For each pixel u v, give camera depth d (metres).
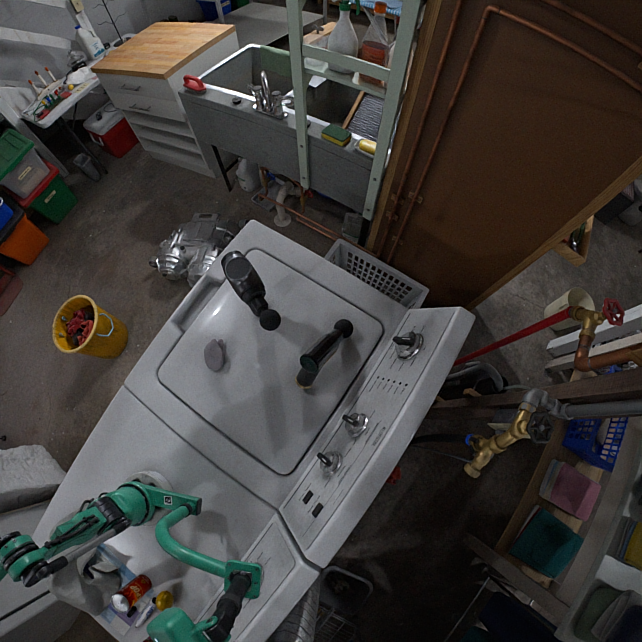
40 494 1.327
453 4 0.453
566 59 0.417
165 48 1.299
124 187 2.124
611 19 0.300
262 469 0.715
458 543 1.416
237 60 1.371
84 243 1.978
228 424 0.743
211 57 1.387
